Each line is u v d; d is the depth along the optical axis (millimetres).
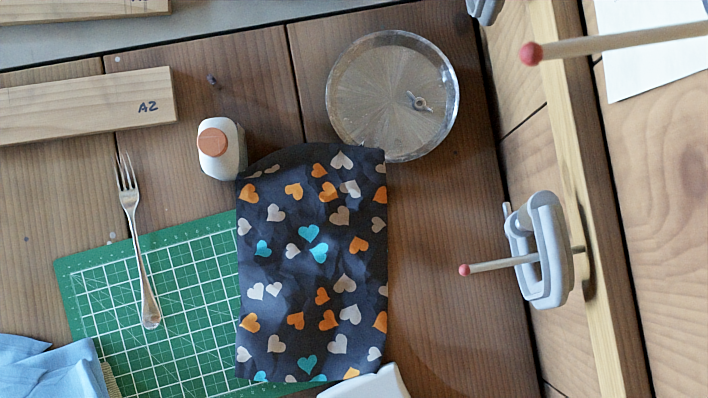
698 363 548
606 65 613
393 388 1067
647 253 611
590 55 666
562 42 322
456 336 1114
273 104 1128
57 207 1122
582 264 704
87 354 1098
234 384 1107
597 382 824
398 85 1117
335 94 1112
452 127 1127
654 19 514
